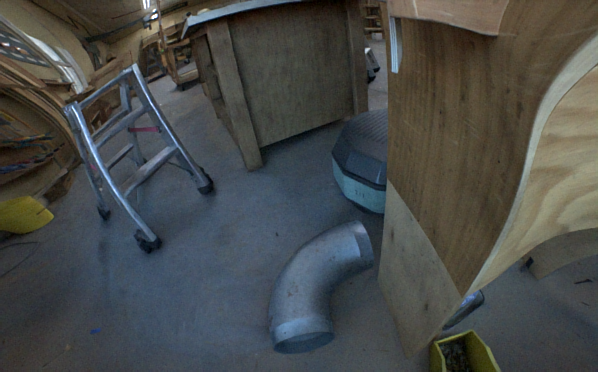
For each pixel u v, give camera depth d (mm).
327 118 1492
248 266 896
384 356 563
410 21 267
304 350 619
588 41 94
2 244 1202
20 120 1697
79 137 835
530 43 110
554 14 101
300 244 947
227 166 1483
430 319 395
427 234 383
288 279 652
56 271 912
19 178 1497
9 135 1615
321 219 1034
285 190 1220
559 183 183
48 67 2531
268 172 1364
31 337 667
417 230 422
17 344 661
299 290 619
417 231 422
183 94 3376
